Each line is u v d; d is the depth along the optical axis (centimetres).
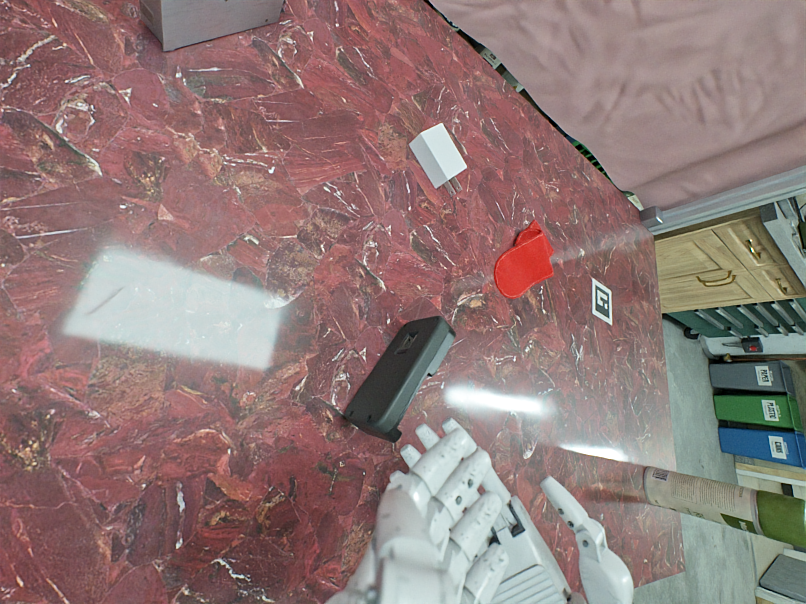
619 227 74.7
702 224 134.8
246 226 28.3
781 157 66.0
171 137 26.2
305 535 26.7
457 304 41.1
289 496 26.5
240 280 27.3
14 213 20.5
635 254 77.3
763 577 304.8
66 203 22.0
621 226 75.5
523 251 49.6
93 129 23.5
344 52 37.9
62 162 22.2
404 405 26.0
